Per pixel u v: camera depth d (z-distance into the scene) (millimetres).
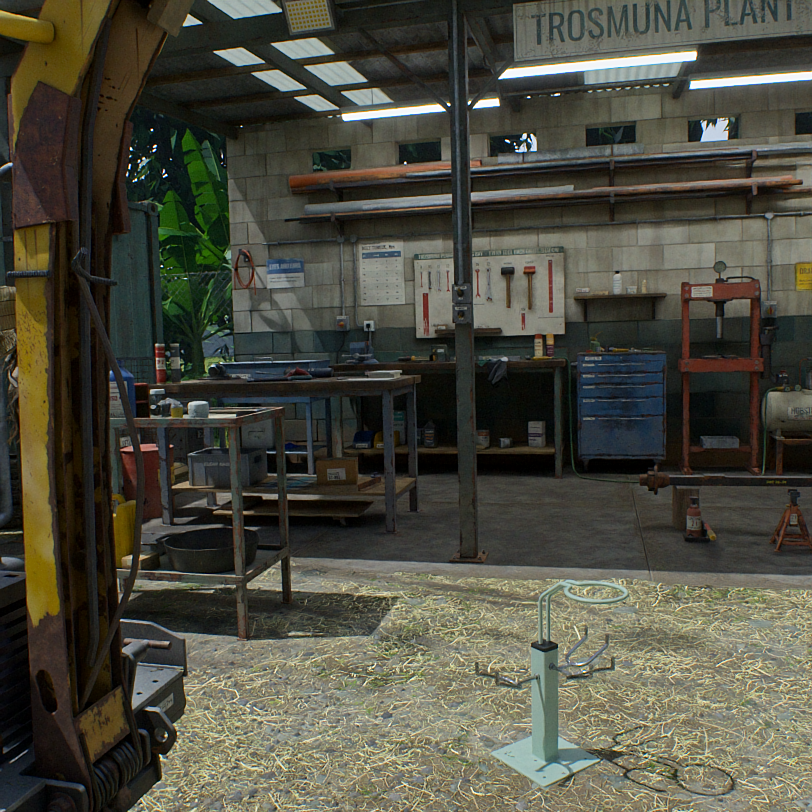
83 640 1268
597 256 6440
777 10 3286
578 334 6533
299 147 6962
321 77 5695
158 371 4692
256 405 7284
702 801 1786
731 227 6173
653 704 2281
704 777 1885
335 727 2202
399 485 4704
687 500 4283
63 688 1154
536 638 2826
